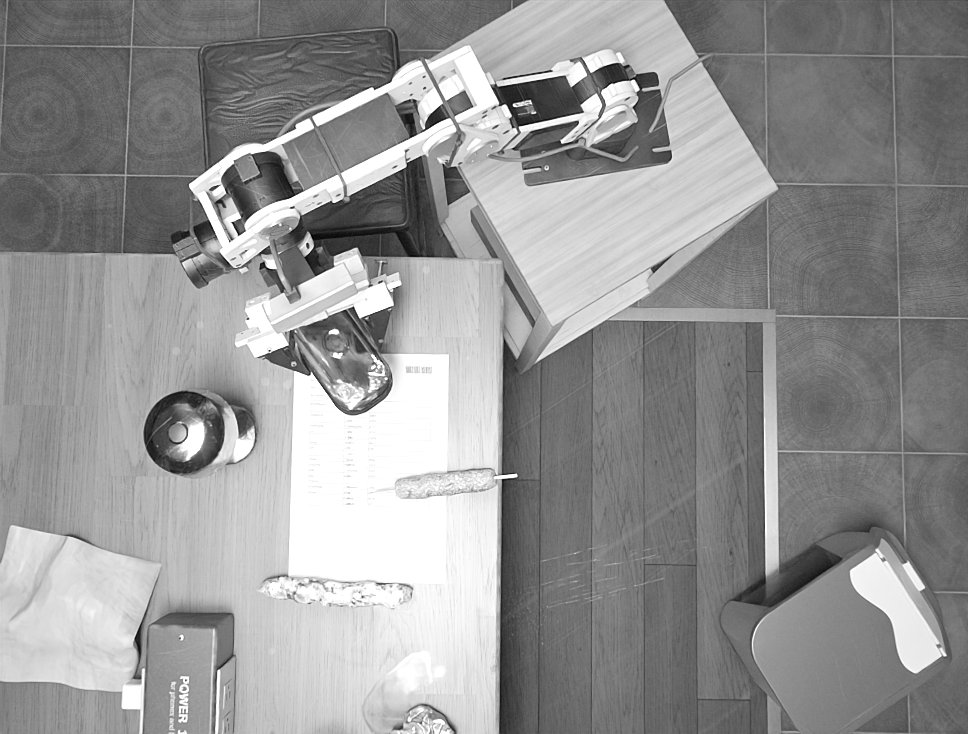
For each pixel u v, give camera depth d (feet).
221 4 7.073
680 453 6.780
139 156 6.979
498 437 3.787
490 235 6.084
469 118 2.731
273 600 3.736
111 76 7.031
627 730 6.622
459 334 3.821
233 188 2.676
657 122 3.923
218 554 3.751
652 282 6.261
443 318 3.826
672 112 3.975
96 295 3.840
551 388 6.823
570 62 3.372
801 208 6.925
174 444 3.124
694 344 6.845
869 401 6.805
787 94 6.997
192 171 6.968
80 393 3.807
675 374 6.828
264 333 3.212
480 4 7.065
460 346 3.817
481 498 3.765
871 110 6.984
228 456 3.274
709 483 6.762
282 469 3.778
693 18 7.049
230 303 3.835
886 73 7.007
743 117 6.984
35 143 6.990
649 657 6.662
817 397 6.809
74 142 6.990
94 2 7.079
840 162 6.953
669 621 6.682
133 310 3.834
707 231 3.933
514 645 6.673
